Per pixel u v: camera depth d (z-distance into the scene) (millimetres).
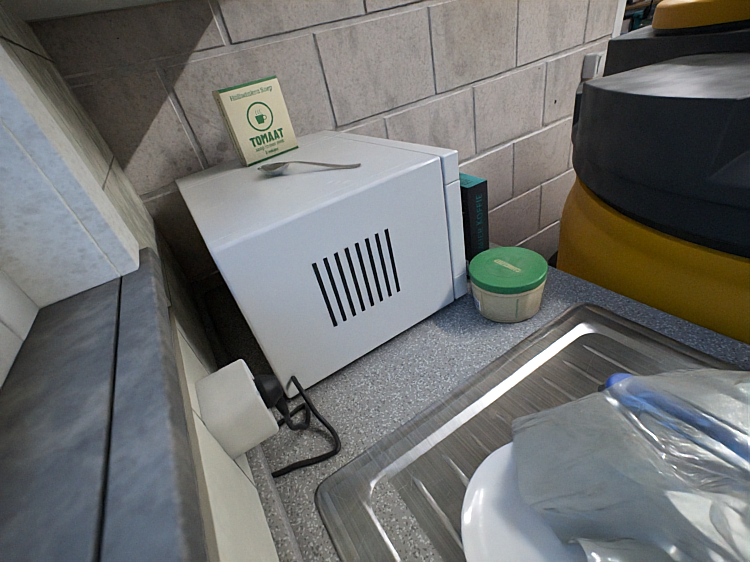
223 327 742
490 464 392
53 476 160
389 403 505
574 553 326
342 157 591
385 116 943
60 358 237
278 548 347
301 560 357
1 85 249
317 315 494
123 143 685
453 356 550
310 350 513
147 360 216
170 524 132
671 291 574
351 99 874
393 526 377
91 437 174
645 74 604
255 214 451
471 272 582
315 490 426
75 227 295
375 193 462
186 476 156
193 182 674
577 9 1122
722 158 454
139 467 155
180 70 685
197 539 136
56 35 590
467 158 1147
